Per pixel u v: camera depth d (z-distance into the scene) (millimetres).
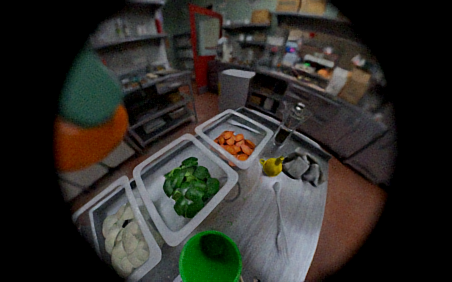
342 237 581
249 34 1622
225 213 205
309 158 281
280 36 1317
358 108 826
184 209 169
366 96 846
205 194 204
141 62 1048
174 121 1454
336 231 637
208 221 191
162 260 126
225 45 1730
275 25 1241
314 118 1277
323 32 890
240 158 270
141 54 982
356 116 831
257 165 297
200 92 2590
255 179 266
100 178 889
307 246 145
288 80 1255
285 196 232
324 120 1179
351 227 622
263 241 163
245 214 204
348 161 1103
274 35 1366
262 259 139
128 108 1192
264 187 250
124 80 832
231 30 1771
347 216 713
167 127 1352
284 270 120
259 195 236
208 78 2525
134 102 1279
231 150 284
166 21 2137
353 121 883
